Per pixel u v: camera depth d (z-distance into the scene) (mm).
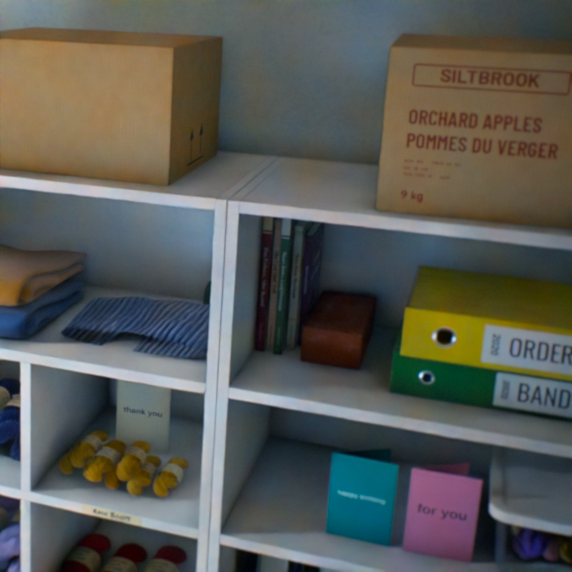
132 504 1717
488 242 1750
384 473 1583
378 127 1793
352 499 1614
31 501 1759
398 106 1402
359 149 1814
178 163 1609
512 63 1341
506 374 1487
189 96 1625
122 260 2012
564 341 1434
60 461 1805
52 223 2049
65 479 1795
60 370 1819
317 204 1478
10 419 1847
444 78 1373
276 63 1830
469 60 1357
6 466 1835
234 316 1546
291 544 1610
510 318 1470
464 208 1407
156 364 1647
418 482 1565
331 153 1834
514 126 1359
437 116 1388
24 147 1646
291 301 1704
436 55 1369
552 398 1472
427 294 1580
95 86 1576
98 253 2028
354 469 1600
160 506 1713
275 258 1676
